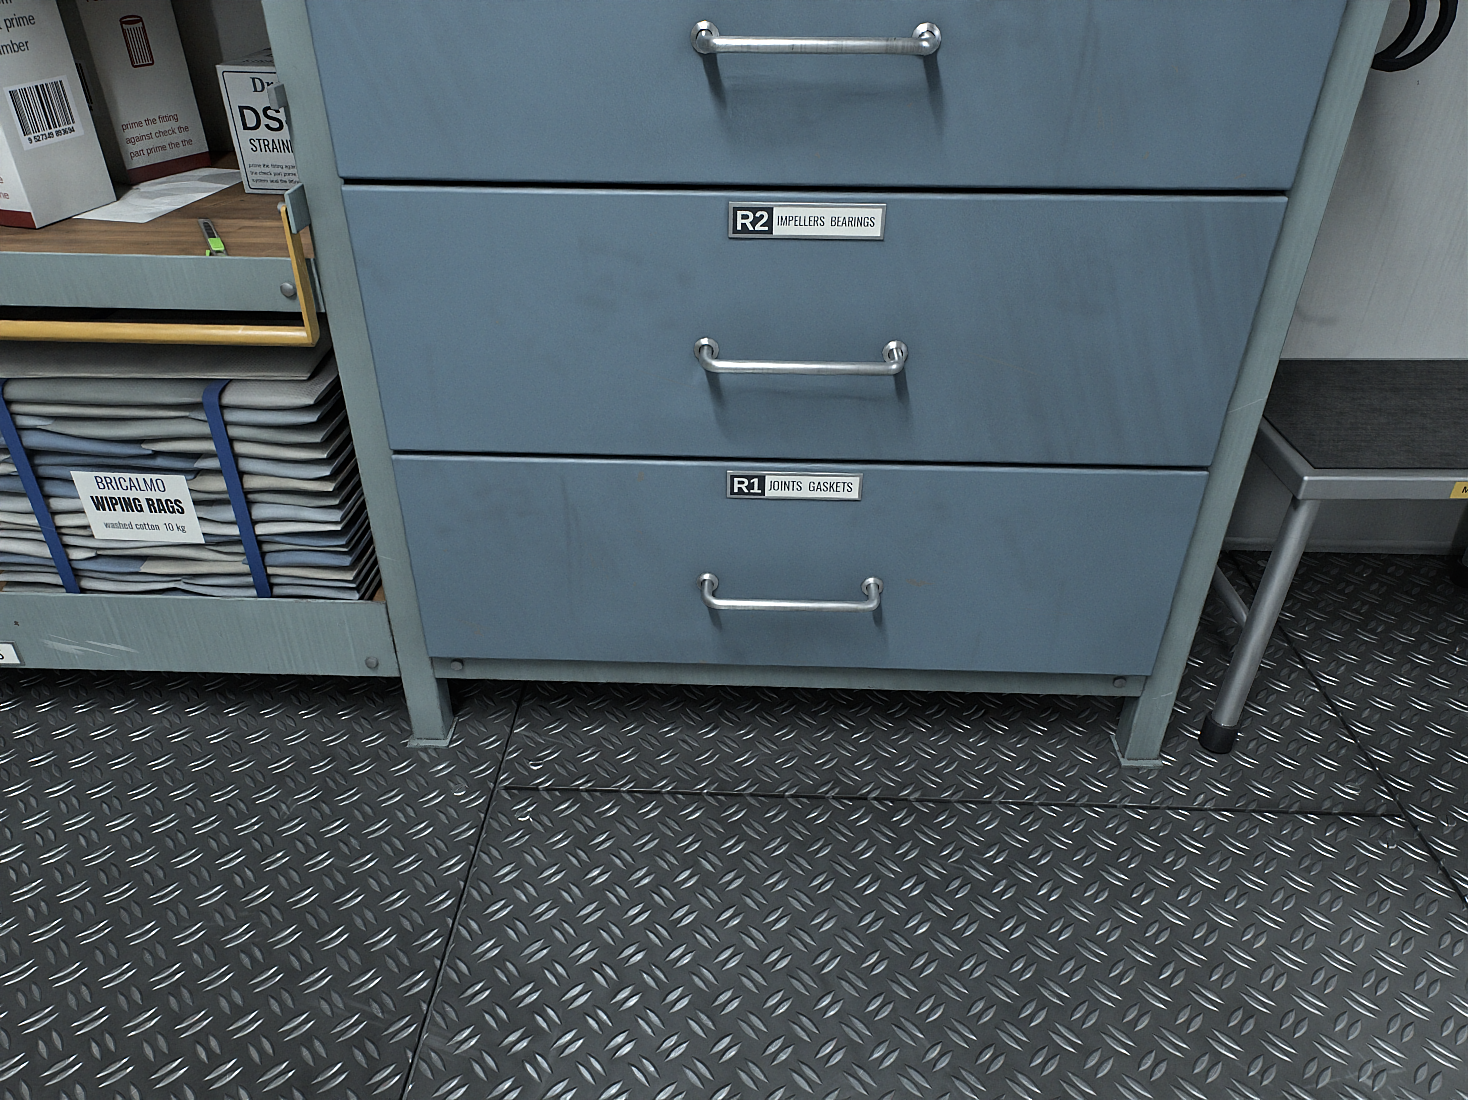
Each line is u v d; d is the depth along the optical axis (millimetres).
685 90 752
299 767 1092
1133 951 912
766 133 765
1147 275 811
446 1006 866
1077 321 832
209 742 1123
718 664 1030
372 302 844
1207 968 899
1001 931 928
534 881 971
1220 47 726
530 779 1079
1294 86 737
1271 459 1025
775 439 896
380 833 1018
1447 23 877
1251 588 1380
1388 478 968
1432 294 1253
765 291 828
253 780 1076
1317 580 1385
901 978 889
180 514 1037
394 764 1096
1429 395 1109
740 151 772
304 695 1186
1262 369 867
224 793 1062
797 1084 812
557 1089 808
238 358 1021
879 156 771
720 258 815
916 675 1050
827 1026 852
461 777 1080
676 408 884
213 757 1104
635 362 863
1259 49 726
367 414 917
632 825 1028
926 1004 869
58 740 1125
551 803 1051
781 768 1093
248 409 983
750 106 756
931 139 764
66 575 1087
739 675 1058
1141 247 800
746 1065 824
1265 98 742
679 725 1147
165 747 1116
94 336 858
